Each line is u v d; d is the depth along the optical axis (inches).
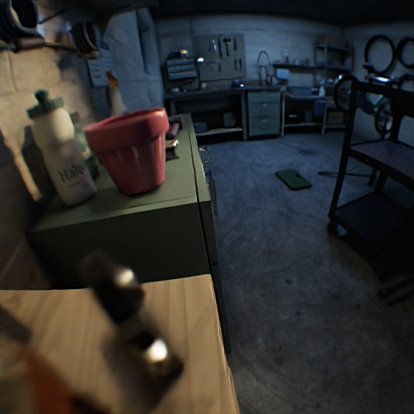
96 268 3.67
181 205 11.80
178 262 14.55
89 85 22.69
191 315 6.28
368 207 50.99
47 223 11.64
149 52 85.35
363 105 63.29
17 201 10.67
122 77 37.50
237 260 51.59
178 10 85.81
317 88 122.39
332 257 48.16
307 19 100.30
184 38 104.28
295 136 133.19
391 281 38.46
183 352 5.25
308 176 84.22
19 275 9.73
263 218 64.22
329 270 45.12
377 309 34.02
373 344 28.31
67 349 5.07
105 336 5.63
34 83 11.76
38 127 9.28
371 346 28.13
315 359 29.31
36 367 2.12
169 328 5.92
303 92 118.23
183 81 121.42
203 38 105.08
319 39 109.07
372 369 24.45
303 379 26.78
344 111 65.62
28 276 10.59
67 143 11.10
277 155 105.84
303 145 117.08
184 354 5.20
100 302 3.33
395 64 76.35
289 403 23.76
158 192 13.22
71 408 2.02
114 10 22.85
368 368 24.89
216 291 17.63
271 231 59.00
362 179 78.87
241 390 26.95
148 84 67.98
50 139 9.97
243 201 73.03
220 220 65.54
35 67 11.40
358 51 100.61
